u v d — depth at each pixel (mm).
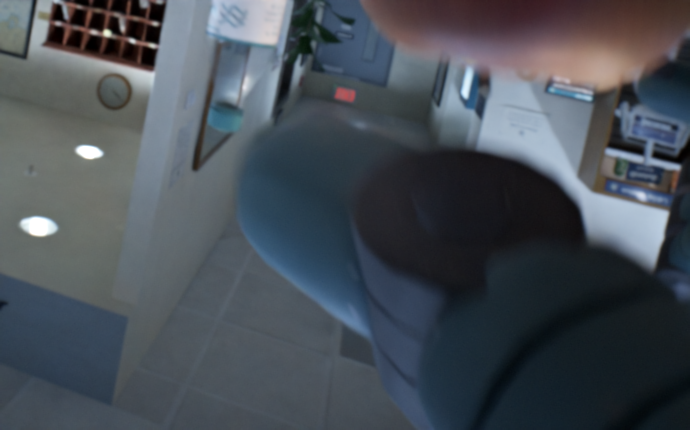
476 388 76
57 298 2832
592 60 116
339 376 3282
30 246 3183
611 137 4528
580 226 87
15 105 5493
